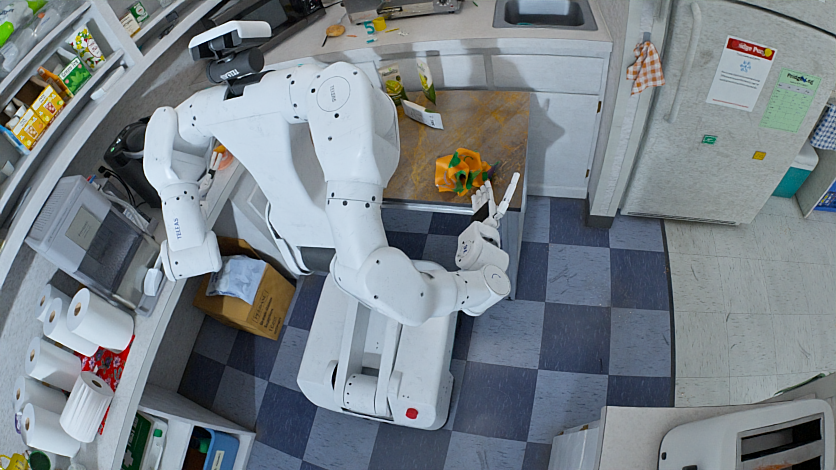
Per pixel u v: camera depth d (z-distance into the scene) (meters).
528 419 1.290
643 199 1.452
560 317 1.487
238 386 1.636
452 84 1.398
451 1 1.276
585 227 1.689
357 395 1.139
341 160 0.506
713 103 0.938
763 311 1.185
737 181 1.162
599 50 1.074
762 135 0.935
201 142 0.698
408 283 0.558
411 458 1.305
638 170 1.327
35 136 0.762
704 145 1.095
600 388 1.277
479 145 1.160
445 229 1.874
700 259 1.429
